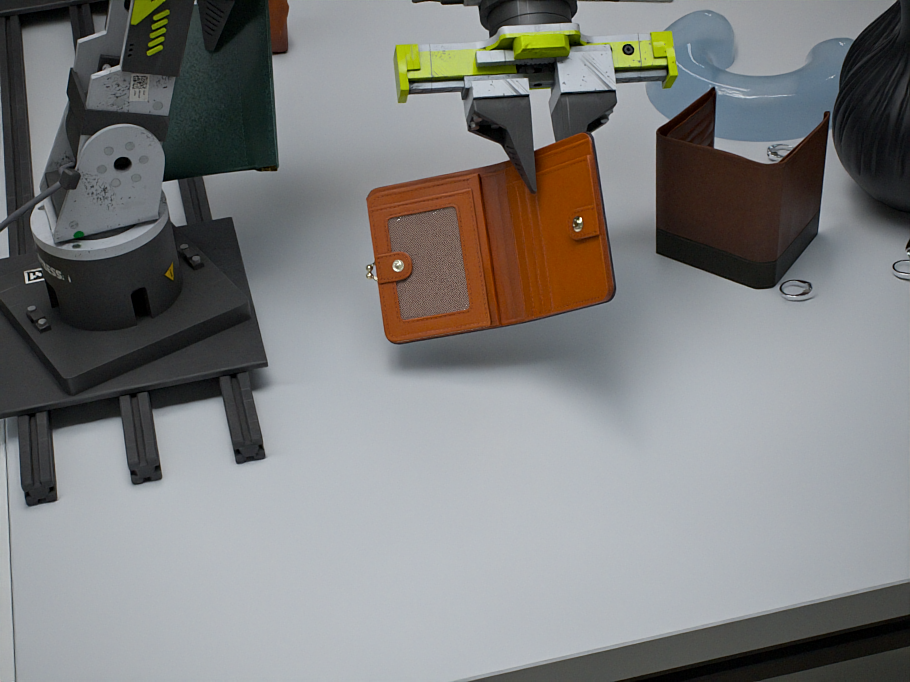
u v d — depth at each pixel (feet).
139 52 3.455
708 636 3.173
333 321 3.979
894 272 3.964
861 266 4.008
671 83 3.665
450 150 4.548
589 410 3.662
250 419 3.612
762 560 3.275
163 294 3.801
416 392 3.751
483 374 3.784
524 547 3.347
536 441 3.594
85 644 3.223
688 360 3.774
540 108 4.691
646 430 3.598
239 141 3.858
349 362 3.852
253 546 3.402
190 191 4.355
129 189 3.628
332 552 3.373
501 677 3.109
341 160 4.546
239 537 3.425
